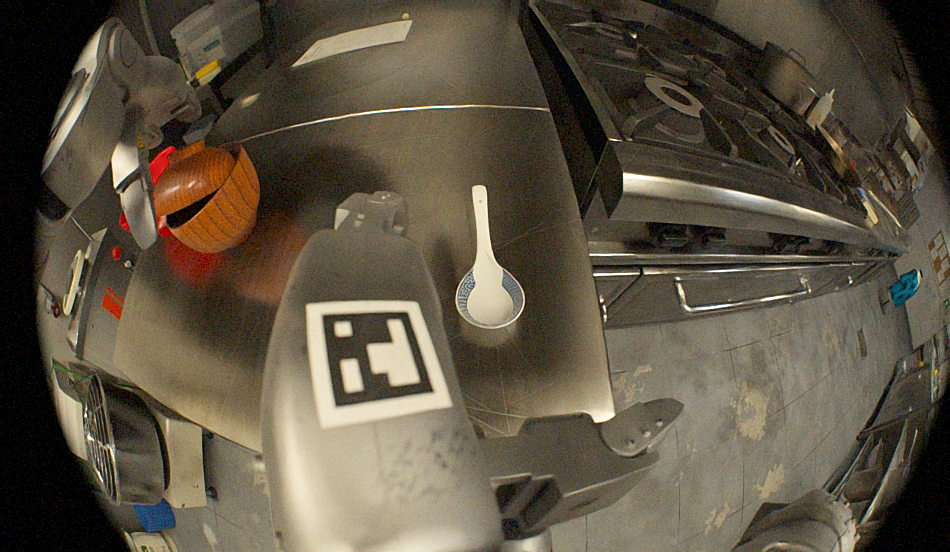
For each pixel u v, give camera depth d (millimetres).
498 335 217
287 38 870
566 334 220
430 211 270
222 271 223
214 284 215
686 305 602
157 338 169
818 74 664
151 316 179
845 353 969
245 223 216
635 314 770
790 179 339
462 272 241
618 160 292
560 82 476
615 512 724
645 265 540
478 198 262
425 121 342
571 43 483
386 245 67
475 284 231
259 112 379
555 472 53
